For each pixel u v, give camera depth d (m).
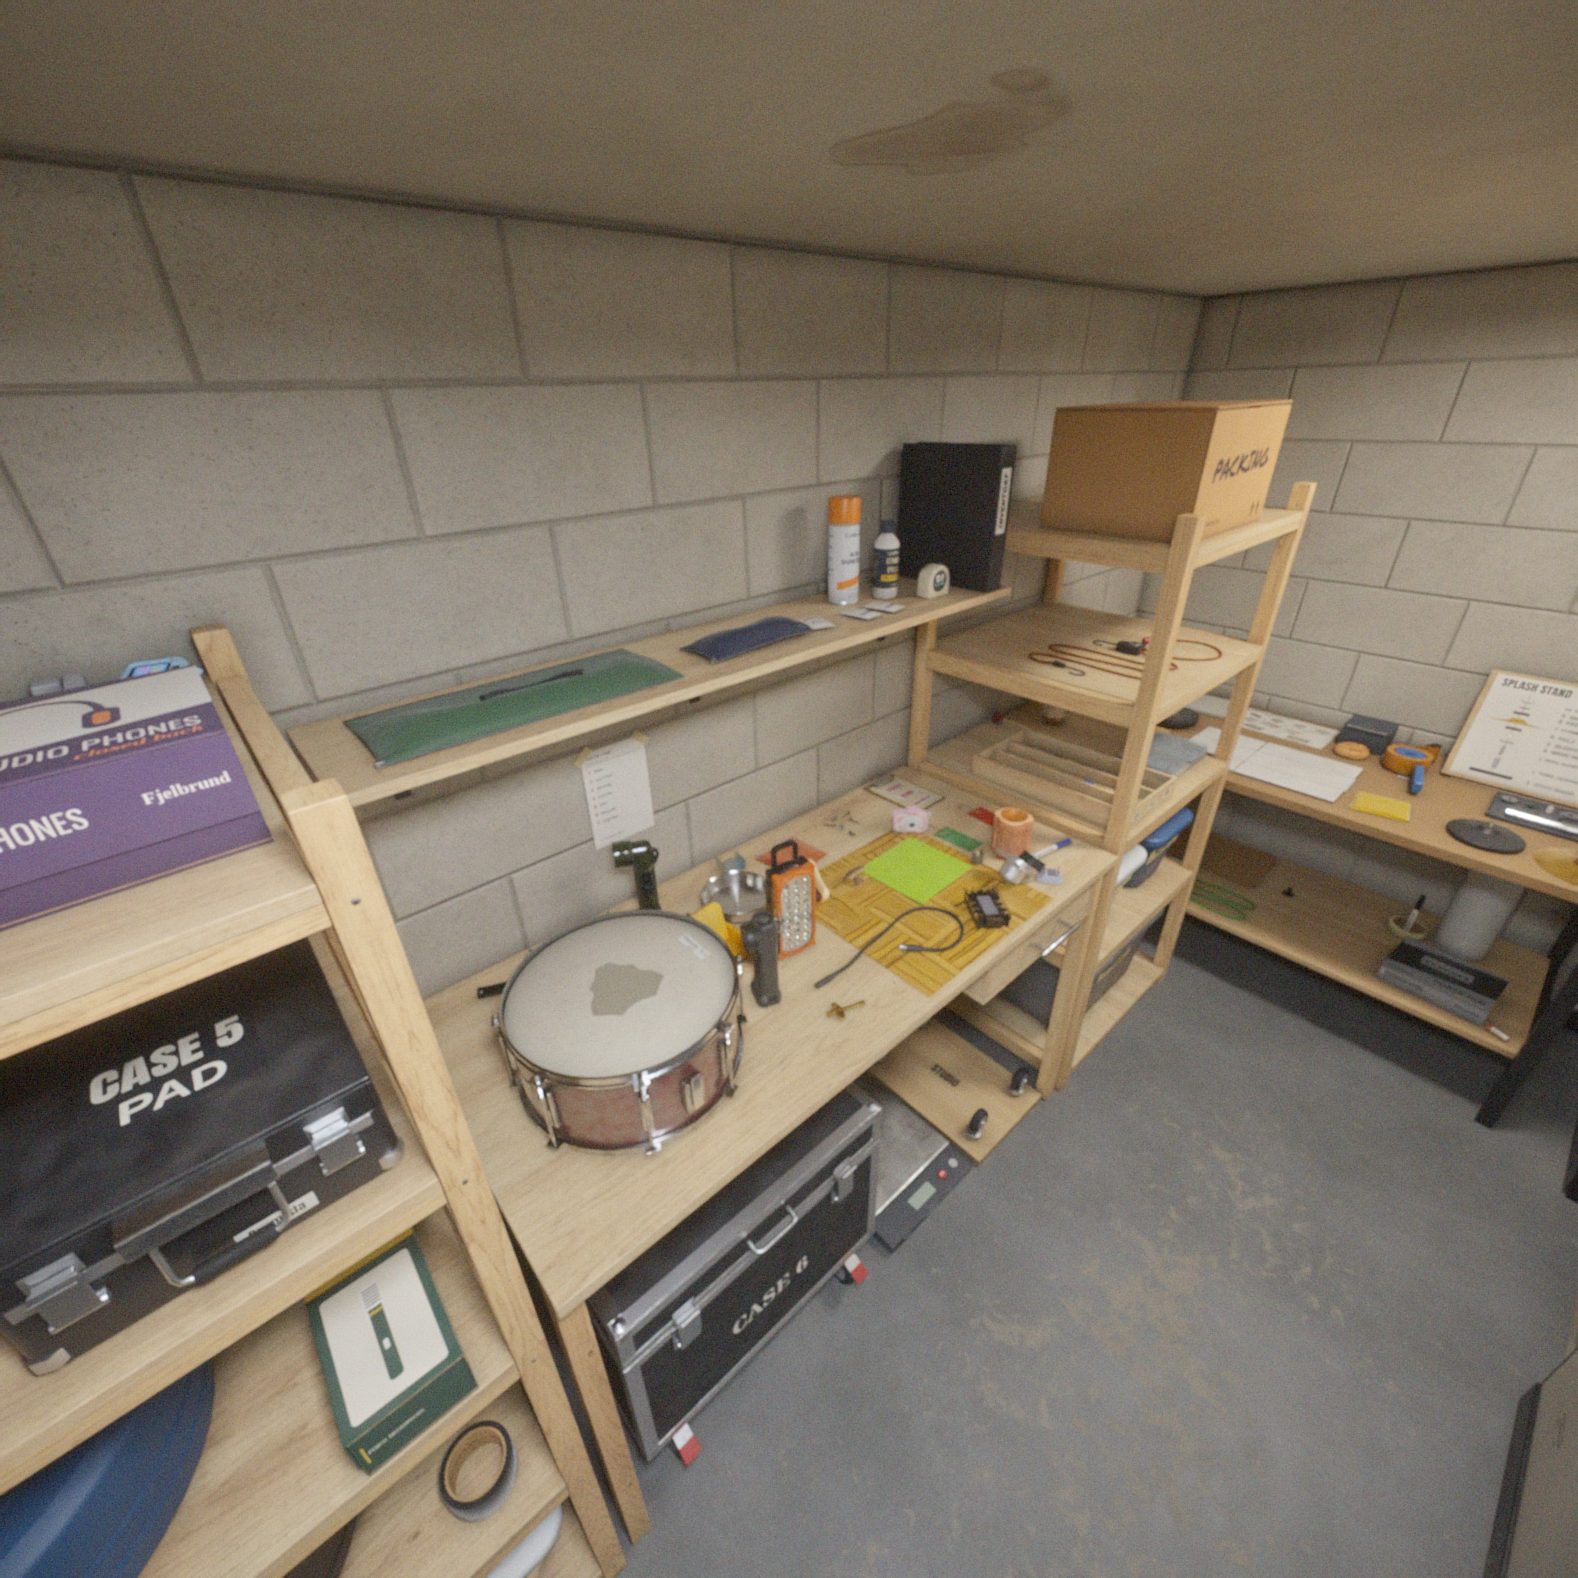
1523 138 0.822
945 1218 1.776
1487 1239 1.699
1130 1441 1.393
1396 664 2.251
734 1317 1.317
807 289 1.345
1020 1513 1.309
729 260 1.226
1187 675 1.697
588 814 1.429
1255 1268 1.657
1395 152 0.860
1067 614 2.169
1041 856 1.660
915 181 0.919
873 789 1.959
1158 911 2.107
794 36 0.532
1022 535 1.601
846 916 1.495
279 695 1.013
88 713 0.560
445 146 0.740
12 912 0.485
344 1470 0.781
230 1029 0.700
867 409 1.542
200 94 0.599
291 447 0.927
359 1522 1.007
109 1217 0.545
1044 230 1.239
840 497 1.460
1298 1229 1.730
